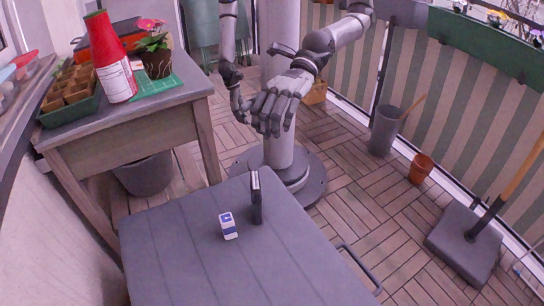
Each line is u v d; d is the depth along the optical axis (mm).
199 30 2288
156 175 738
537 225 754
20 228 318
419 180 1297
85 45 666
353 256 520
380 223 1165
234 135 1738
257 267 493
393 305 842
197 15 2213
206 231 561
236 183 676
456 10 804
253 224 576
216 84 2365
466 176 1130
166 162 761
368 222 1173
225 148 1638
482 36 704
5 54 514
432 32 909
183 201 629
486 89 903
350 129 1768
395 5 1015
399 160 1506
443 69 1086
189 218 589
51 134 437
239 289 455
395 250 1042
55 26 733
